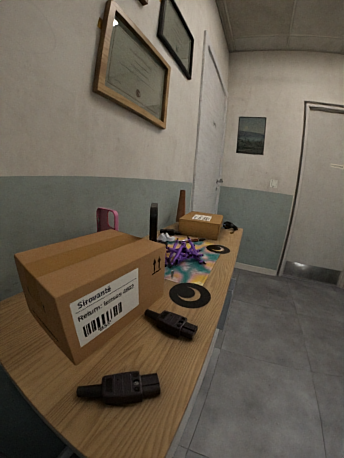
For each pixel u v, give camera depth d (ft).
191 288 1.224
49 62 0.802
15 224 0.895
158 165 2.378
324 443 1.383
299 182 5.563
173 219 3.189
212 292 1.189
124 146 1.689
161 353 0.695
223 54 4.587
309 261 6.097
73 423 0.370
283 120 5.282
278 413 1.962
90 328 0.616
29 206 0.963
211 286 1.263
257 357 3.086
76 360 0.565
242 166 6.263
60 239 1.226
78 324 0.563
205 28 2.896
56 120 0.992
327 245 5.699
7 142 0.754
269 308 4.651
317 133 5.043
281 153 5.595
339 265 5.614
